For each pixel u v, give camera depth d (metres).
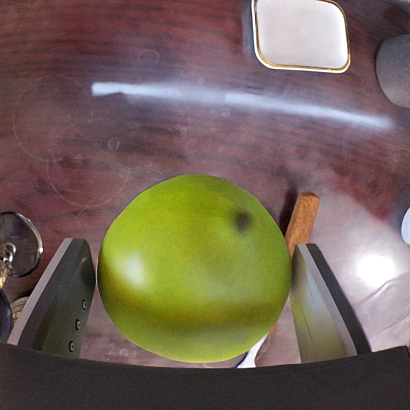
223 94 0.233
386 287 0.322
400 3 0.230
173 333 0.095
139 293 0.095
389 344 0.355
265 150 0.250
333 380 0.052
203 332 0.095
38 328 0.073
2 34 0.183
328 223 0.280
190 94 0.228
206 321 0.094
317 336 0.090
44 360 0.053
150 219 0.100
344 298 0.089
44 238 0.227
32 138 0.209
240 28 0.223
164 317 0.094
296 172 0.261
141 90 0.219
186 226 0.097
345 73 0.250
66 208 0.226
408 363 0.052
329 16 0.230
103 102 0.215
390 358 0.054
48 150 0.214
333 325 0.080
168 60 0.218
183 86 0.225
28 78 0.198
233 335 0.097
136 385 0.051
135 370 0.054
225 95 0.233
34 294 0.085
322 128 0.257
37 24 0.189
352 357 0.056
